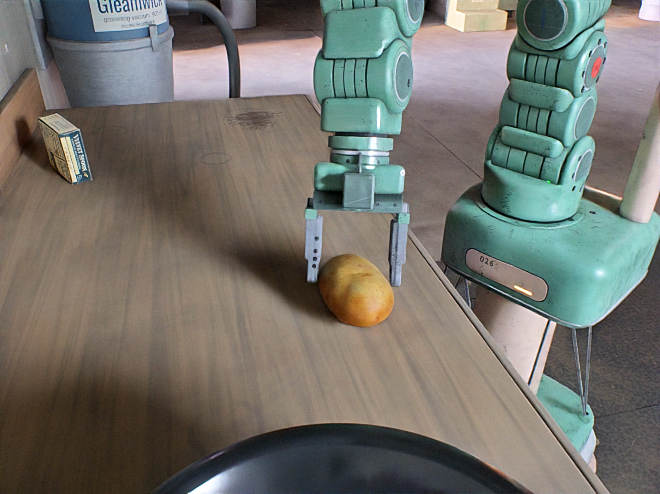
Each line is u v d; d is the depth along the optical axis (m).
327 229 0.805
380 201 0.595
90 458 0.472
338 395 0.535
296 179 0.947
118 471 0.462
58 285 0.681
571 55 0.812
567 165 0.896
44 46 1.342
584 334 1.982
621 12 7.906
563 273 0.889
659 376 1.810
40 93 1.209
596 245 0.902
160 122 1.178
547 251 0.905
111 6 1.236
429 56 5.545
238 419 0.509
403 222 0.606
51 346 0.589
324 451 0.359
